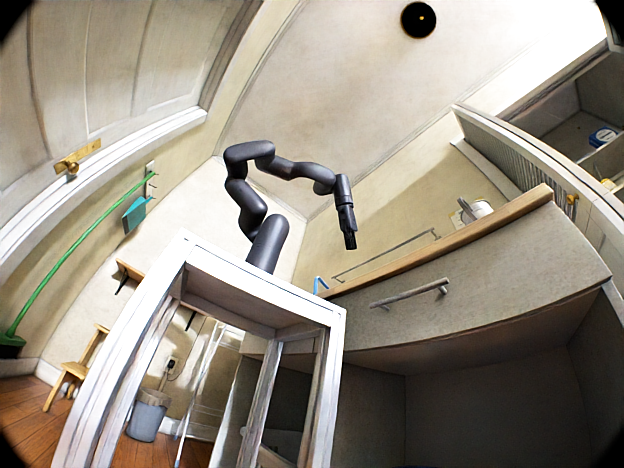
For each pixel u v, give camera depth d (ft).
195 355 4.014
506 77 3.225
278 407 2.763
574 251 0.527
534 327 0.722
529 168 1.746
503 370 1.399
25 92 0.645
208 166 6.972
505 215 0.873
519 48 2.837
